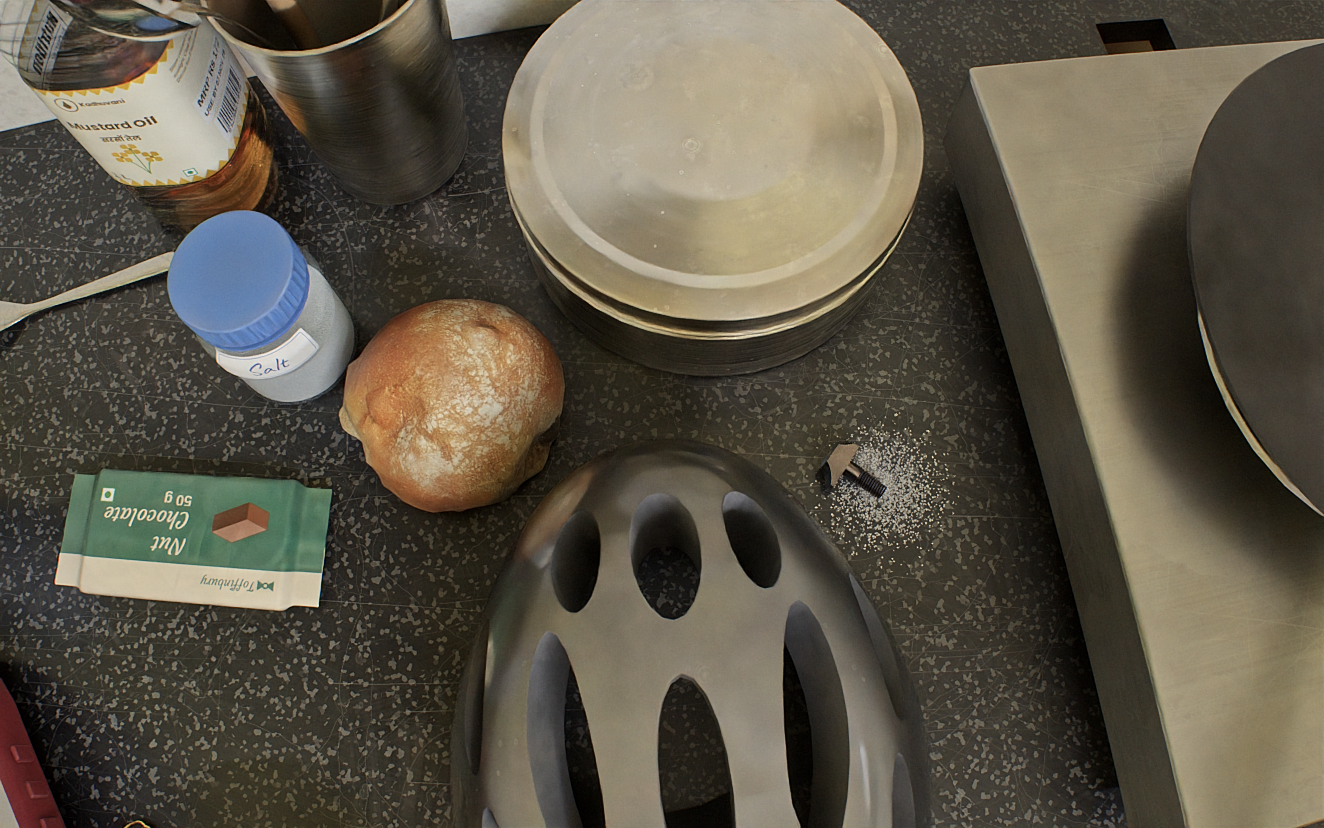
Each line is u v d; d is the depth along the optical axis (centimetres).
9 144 54.0
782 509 37.4
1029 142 45.1
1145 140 45.3
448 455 43.0
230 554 45.5
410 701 44.7
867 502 48.0
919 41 56.7
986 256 48.7
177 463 48.0
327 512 46.8
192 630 45.4
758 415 49.3
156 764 43.3
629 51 46.4
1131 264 43.2
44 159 53.7
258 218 42.2
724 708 31.8
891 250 45.6
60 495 47.3
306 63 39.1
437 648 45.5
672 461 38.2
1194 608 38.3
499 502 47.7
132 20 30.9
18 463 47.8
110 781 43.0
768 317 43.1
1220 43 57.4
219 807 42.8
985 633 46.0
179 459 48.1
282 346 43.4
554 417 47.0
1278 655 37.7
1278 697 37.1
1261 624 38.1
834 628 34.5
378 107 43.5
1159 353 41.8
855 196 44.4
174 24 32.2
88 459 48.0
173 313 50.6
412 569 46.6
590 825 42.8
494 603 37.4
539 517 38.4
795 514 37.9
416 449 43.1
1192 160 45.0
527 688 33.4
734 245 43.4
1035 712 44.8
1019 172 44.5
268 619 45.7
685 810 43.1
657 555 47.0
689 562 46.9
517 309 50.9
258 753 43.7
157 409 48.9
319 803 43.1
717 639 32.4
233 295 41.0
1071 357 41.7
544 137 45.3
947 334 50.8
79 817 42.4
